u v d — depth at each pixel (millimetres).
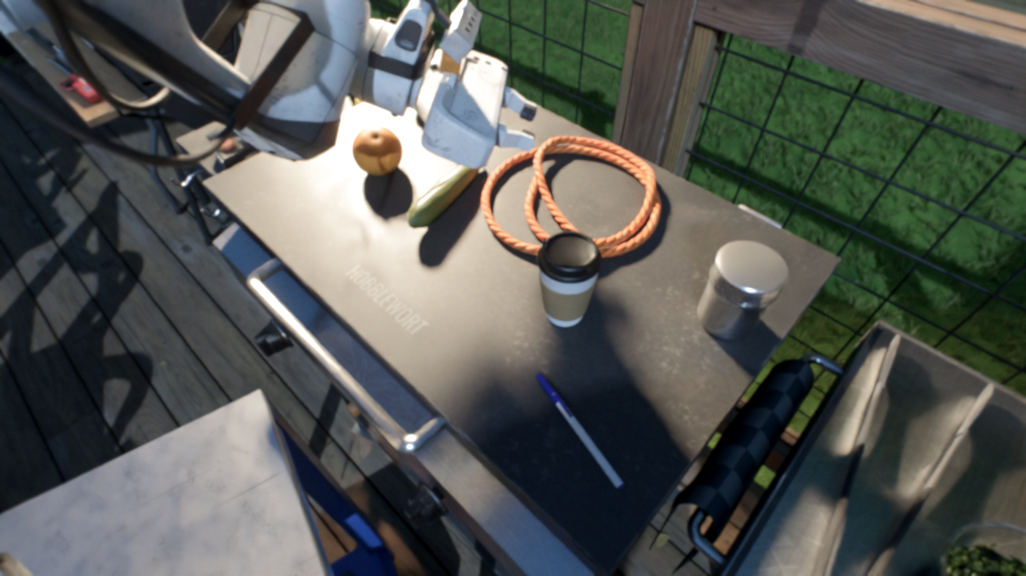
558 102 3339
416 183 751
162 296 1839
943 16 612
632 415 519
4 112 2602
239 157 903
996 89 603
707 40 823
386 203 724
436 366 557
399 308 607
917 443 551
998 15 612
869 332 653
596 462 490
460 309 606
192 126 1209
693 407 524
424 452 588
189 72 352
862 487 522
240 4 444
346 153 798
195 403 1575
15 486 1422
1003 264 2440
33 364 1668
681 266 644
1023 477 527
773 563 480
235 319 1772
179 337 1728
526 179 754
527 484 477
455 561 1291
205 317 1779
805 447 549
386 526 1346
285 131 448
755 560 482
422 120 852
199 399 1583
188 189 1806
